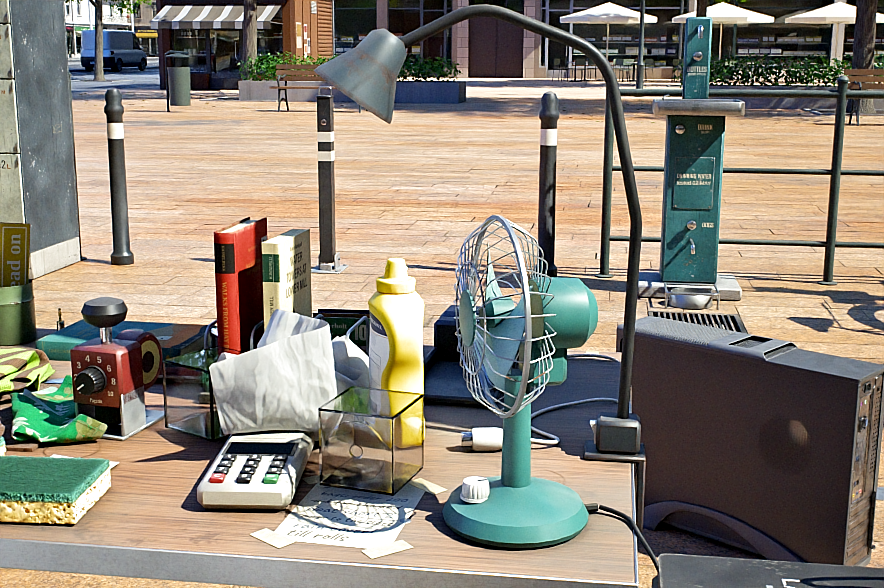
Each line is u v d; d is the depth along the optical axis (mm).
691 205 5339
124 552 943
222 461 1050
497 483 991
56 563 955
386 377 1163
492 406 935
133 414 1211
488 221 964
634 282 1119
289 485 1016
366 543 951
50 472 1026
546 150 5696
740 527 2618
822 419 2447
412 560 920
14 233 1608
